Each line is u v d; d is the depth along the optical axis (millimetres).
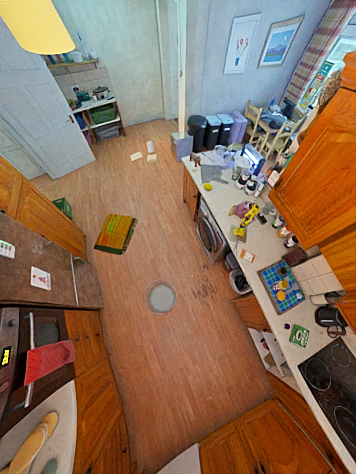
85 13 2147
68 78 2557
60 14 2108
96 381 1296
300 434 1144
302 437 1127
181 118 3049
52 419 904
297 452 1080
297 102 2793
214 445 1304
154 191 2919
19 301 849
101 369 1470
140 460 1403
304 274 1216
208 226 1863
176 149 2948
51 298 1129
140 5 2238
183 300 2144
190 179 1983
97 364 1436
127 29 2350
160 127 3827
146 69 2899
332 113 587
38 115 2091
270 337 1530
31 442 816
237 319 2034
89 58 2387
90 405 1104
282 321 1214
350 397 977
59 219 1785
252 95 2902
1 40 1613
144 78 3040
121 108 3440
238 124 2918
